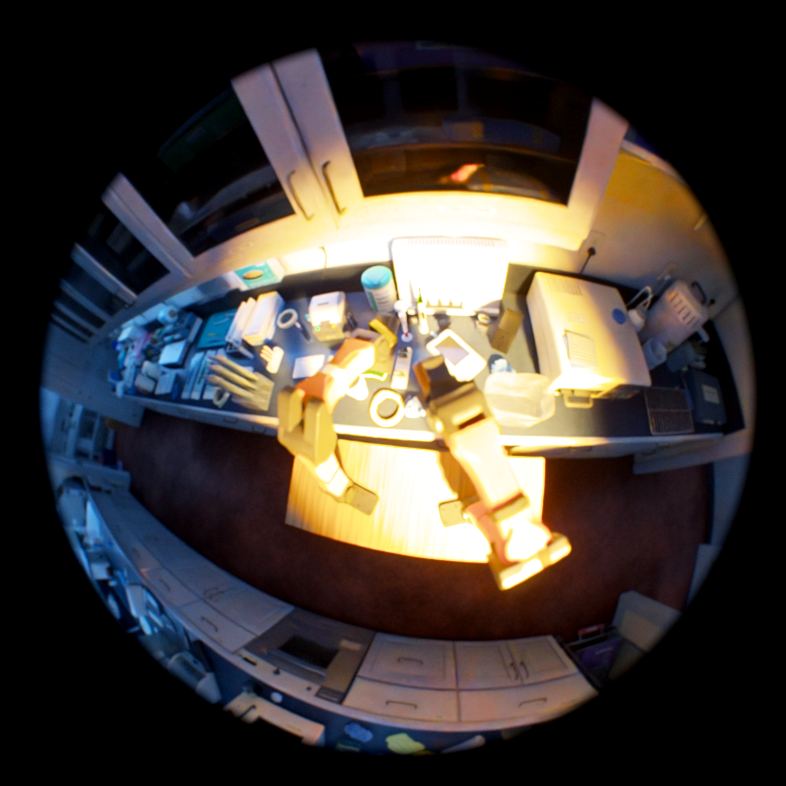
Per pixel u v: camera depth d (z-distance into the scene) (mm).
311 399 352
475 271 695
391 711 398
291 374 891
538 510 592
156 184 234
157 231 306
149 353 1130
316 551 1404
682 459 721
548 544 208
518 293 855
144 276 560
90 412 1990
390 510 669
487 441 275
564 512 1236
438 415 307
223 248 419
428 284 775
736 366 345
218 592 951
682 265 391
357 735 279
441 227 400
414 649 885
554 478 1331
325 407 355
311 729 264
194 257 441
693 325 398
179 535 1556
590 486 1251
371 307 941
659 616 413
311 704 375
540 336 706
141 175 176
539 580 1101
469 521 522
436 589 1210
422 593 1212
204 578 1060
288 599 1277
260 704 317
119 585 596
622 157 220
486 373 766
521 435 678
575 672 422
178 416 1900
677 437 527
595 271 640
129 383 1172
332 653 896
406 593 1226
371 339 495
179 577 904
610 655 511
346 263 847
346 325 909
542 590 1066
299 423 393
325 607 1237
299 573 1353
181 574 957
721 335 430
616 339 555
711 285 350
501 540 230
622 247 491
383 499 683
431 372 361
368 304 950
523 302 843
